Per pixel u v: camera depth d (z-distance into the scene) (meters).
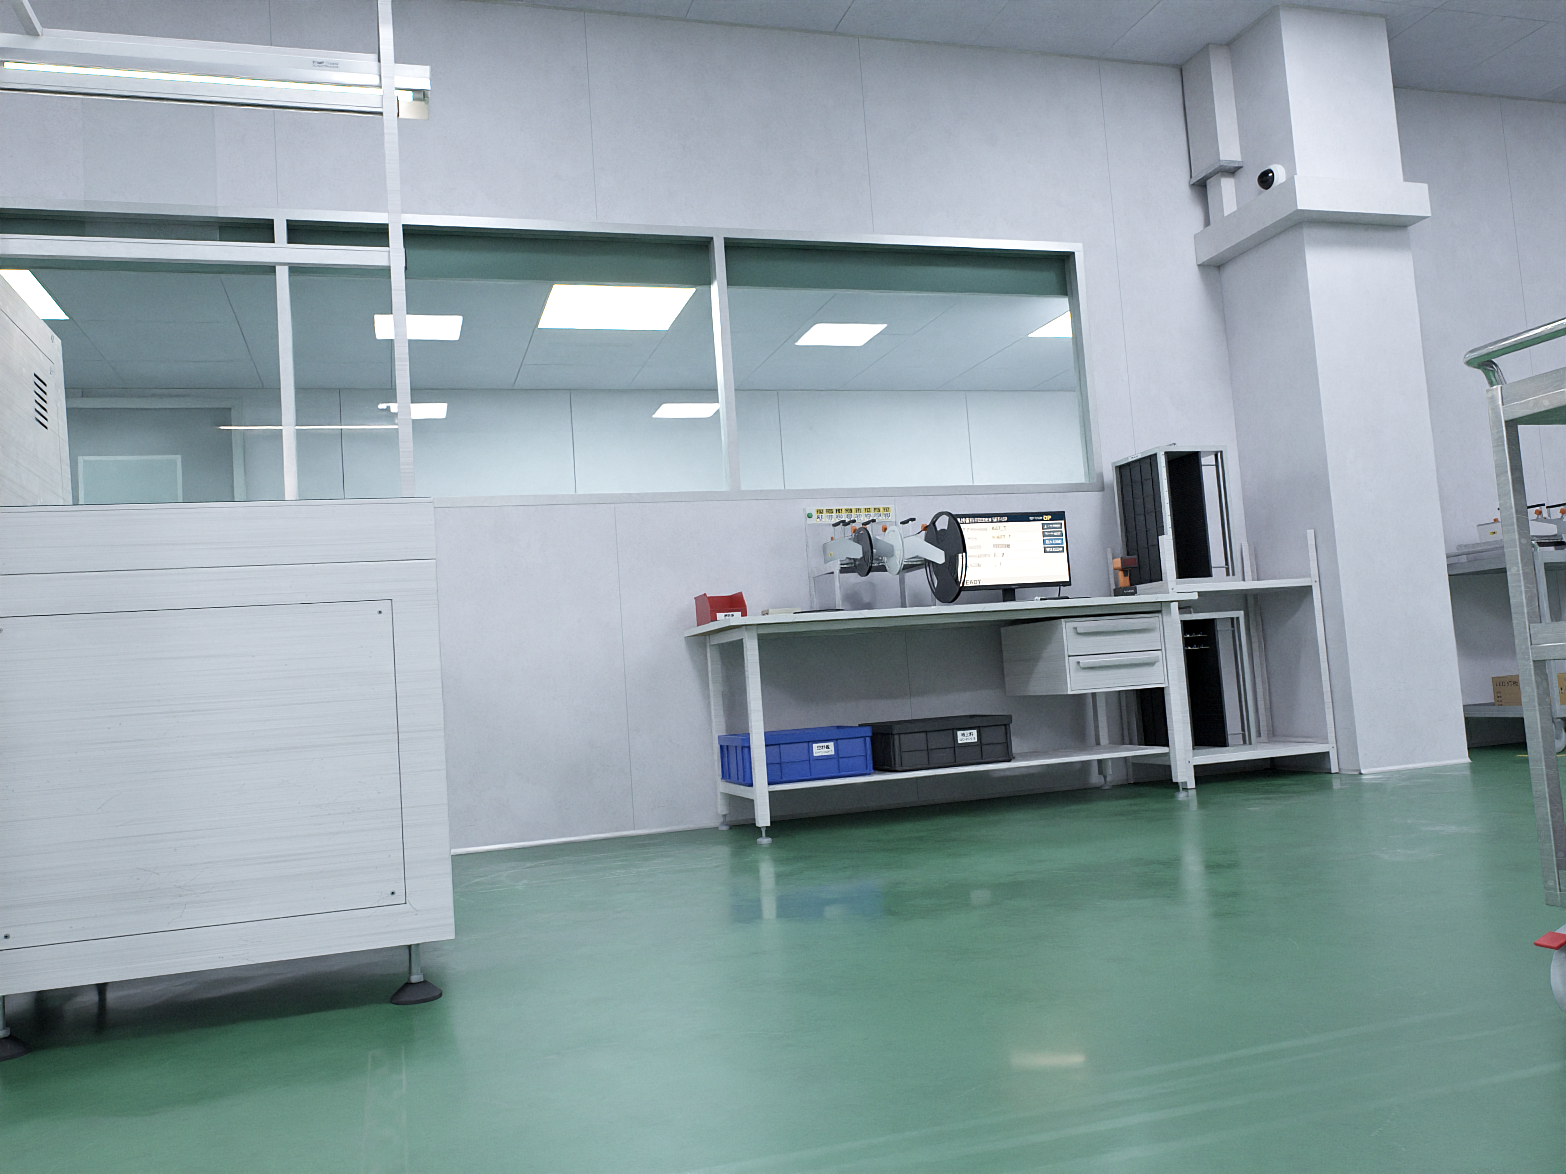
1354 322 5.229
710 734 4.811
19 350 2.715
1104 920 2.528
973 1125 1.439
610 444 6.689
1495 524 5.803
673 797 4.745
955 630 5.157
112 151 4.377
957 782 5.096
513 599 4.639
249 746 2.168
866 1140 1.416
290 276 4.650
